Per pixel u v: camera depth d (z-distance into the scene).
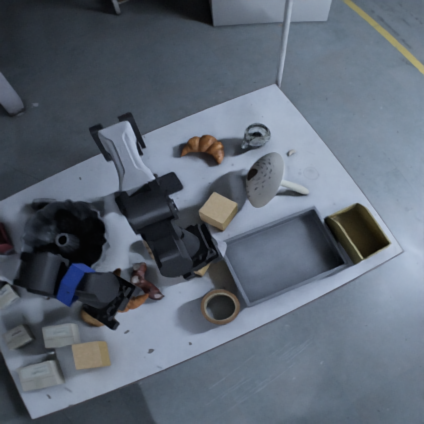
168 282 1.129
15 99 2.183
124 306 0.770
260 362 1.743
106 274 0.676
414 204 1.970
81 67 2.401
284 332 1.786
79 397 1.021
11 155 2.193
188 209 1.202
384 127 2.140
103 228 1.161
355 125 2.150
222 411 1.671
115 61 2.400
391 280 1.841
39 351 1.070
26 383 0.981
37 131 2.240
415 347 1.718
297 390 1.688
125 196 0.668
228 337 1.067
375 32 2.417
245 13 2.366
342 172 1.222
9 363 1.059
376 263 1.117
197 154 1.266
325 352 1.742
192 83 2.298
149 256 1.158
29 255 0.657
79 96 2.313
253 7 2.316
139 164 0.705
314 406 1.656
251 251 1.145
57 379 0.994
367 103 2.201
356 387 1.674
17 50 2.519
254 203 1.134
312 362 1.730
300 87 2.256
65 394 1.024
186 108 2.234
